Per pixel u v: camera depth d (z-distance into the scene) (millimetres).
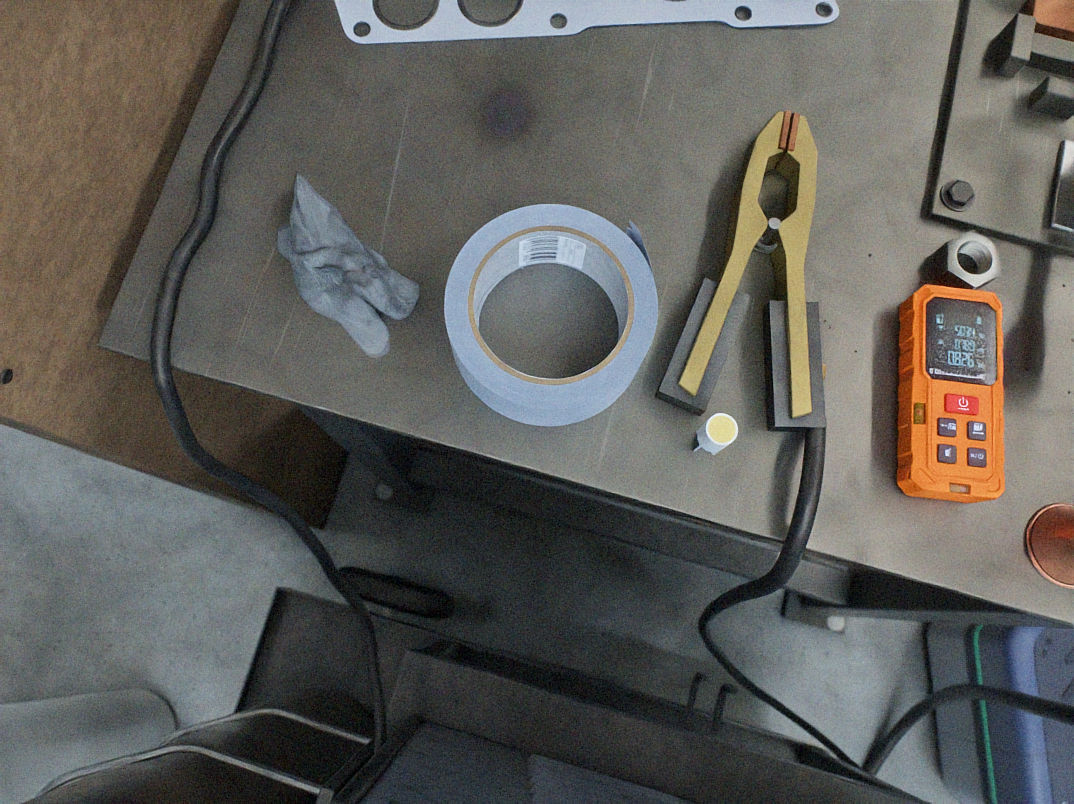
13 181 444
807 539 452
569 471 473
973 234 493
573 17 538
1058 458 480
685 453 477
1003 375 491
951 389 461
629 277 452
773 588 490
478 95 527
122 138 527
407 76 529
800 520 449
